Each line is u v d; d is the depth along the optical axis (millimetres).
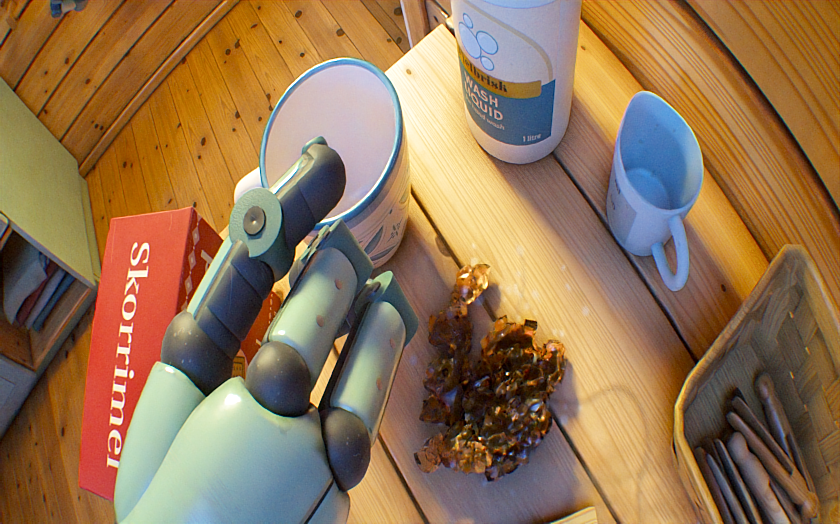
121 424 219
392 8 1393
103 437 218
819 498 221
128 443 89
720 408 269
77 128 1374
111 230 260
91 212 1434
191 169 1370
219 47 1512
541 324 319
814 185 218
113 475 211
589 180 342
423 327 335
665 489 267
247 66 1448
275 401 92
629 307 309
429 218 365
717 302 294
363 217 261
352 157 349
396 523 298
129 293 242
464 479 299
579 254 327
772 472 224
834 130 181
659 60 323
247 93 1410
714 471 235
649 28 315
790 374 242
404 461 310
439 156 372
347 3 1438
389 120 306
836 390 198
